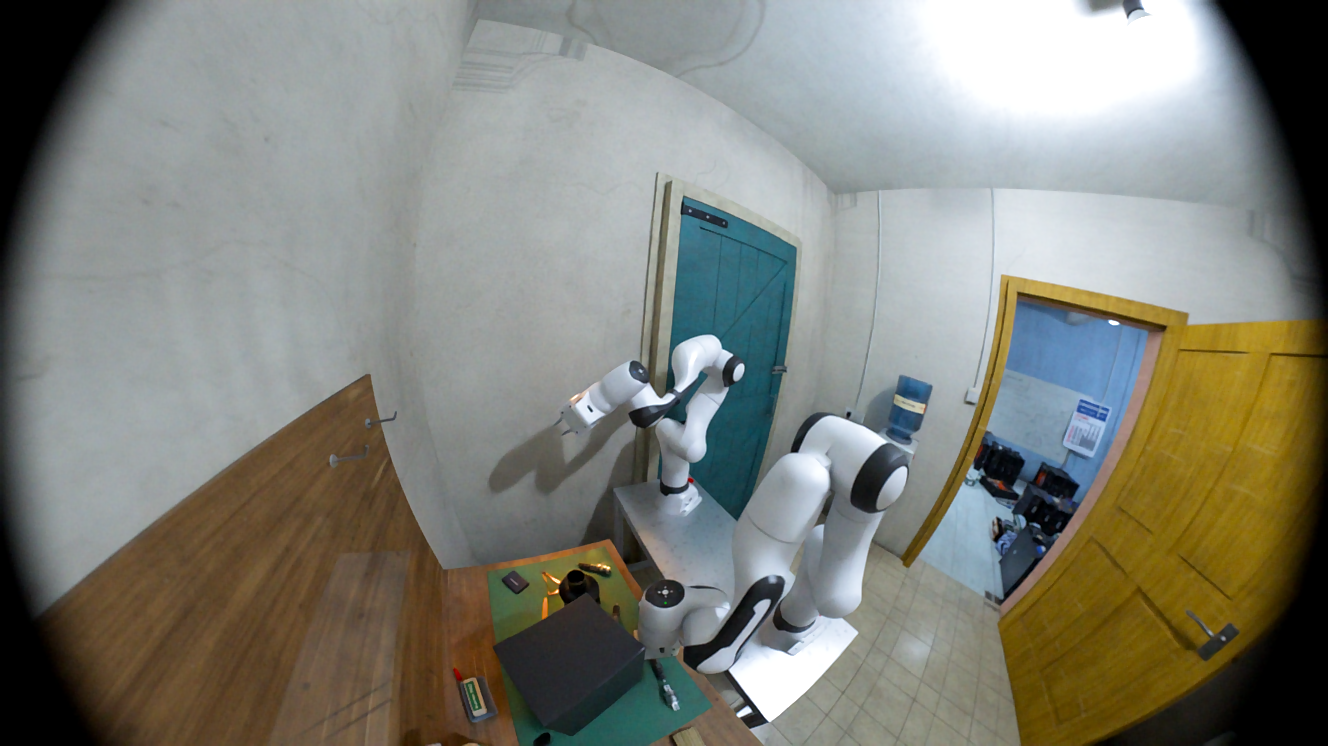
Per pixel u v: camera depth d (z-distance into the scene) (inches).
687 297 46.05
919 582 43.63
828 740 15.74
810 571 17.46
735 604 11.75
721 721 11.30
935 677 17.91
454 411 33.04
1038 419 66.70
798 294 62.98
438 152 19.90
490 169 25.12
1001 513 55.99
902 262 53.59
